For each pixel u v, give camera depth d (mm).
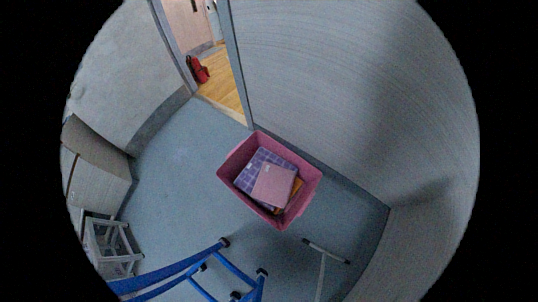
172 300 289
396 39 93
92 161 258
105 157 422
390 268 227
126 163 698
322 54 245
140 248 464
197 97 1176
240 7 208
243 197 576
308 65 299
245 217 654
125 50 288
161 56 614
